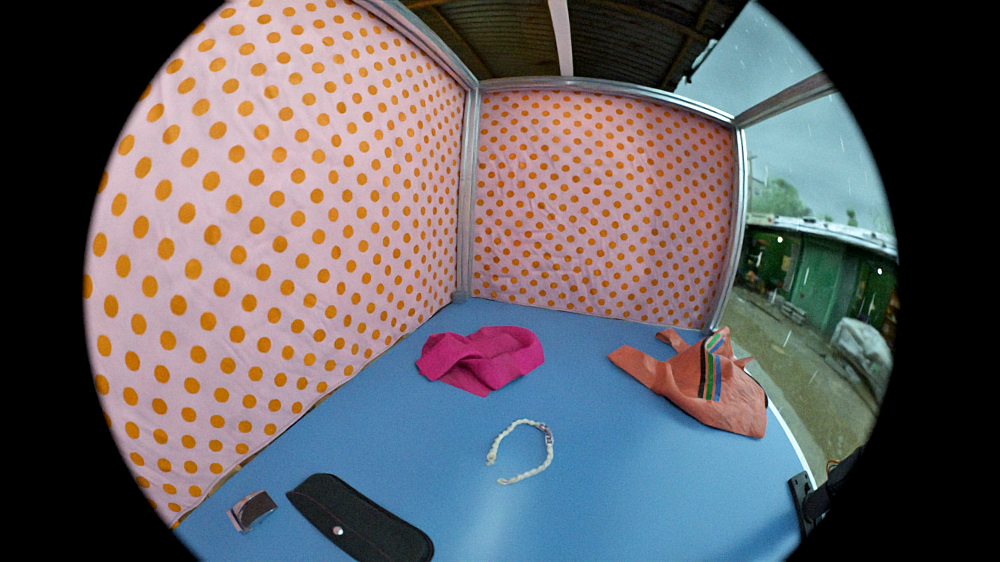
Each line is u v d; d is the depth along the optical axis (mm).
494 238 749
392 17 168
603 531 136
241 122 101
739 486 108
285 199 213
